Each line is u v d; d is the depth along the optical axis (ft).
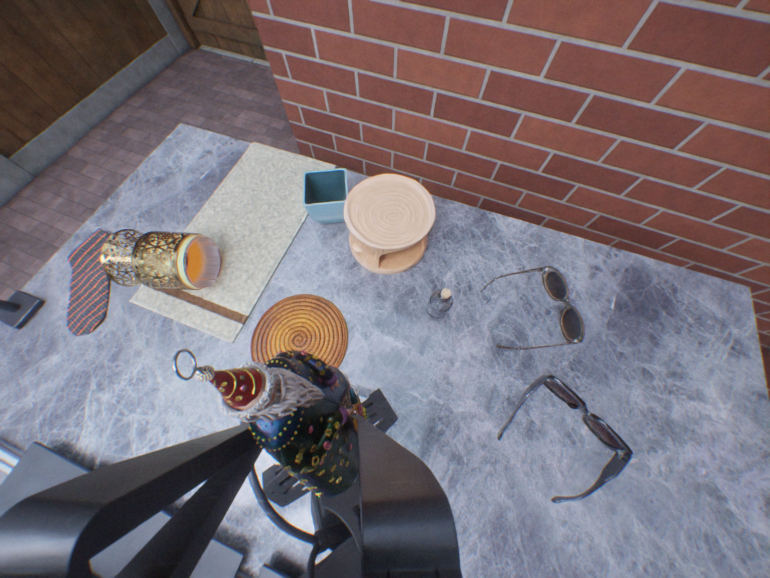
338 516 0.700
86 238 1.919
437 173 3.005
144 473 0.234
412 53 2.077
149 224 1.966
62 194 5.843
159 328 1.664
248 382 0.271
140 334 1.649
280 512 1.307
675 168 2.062
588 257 1.862
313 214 1.769
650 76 1.677
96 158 6.261
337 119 2.888
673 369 1.570
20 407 1.486
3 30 4.990
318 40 2.258
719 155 1.885
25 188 5.911
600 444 1.421
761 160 1.817
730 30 1.405
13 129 5.518
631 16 1.498
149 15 6.893
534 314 1.701
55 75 5.792
